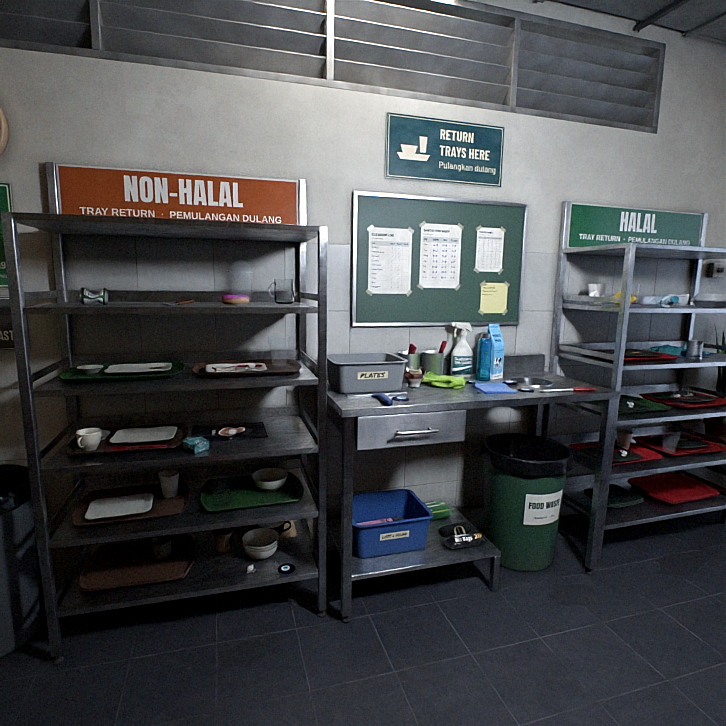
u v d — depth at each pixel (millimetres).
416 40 2094
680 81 2473
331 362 1978
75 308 1450
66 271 1824
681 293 2716
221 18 1889
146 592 1700
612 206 2452
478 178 2233
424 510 2072
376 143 2078
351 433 1714
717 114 2578
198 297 1963
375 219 2119
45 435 1899
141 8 1760
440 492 2476
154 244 1896
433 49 2139
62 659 1623
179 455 1642
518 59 2246
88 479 1960
